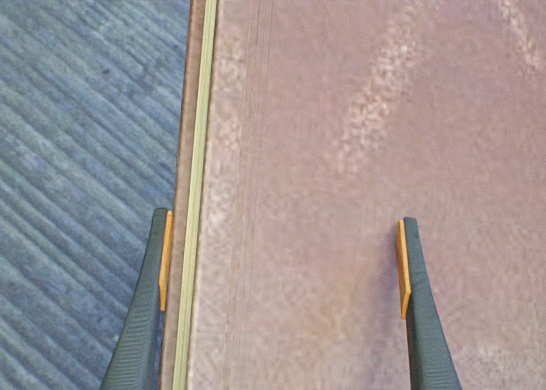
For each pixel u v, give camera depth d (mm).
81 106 742
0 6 776
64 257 693
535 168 343
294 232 305
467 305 328
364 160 316
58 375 659
